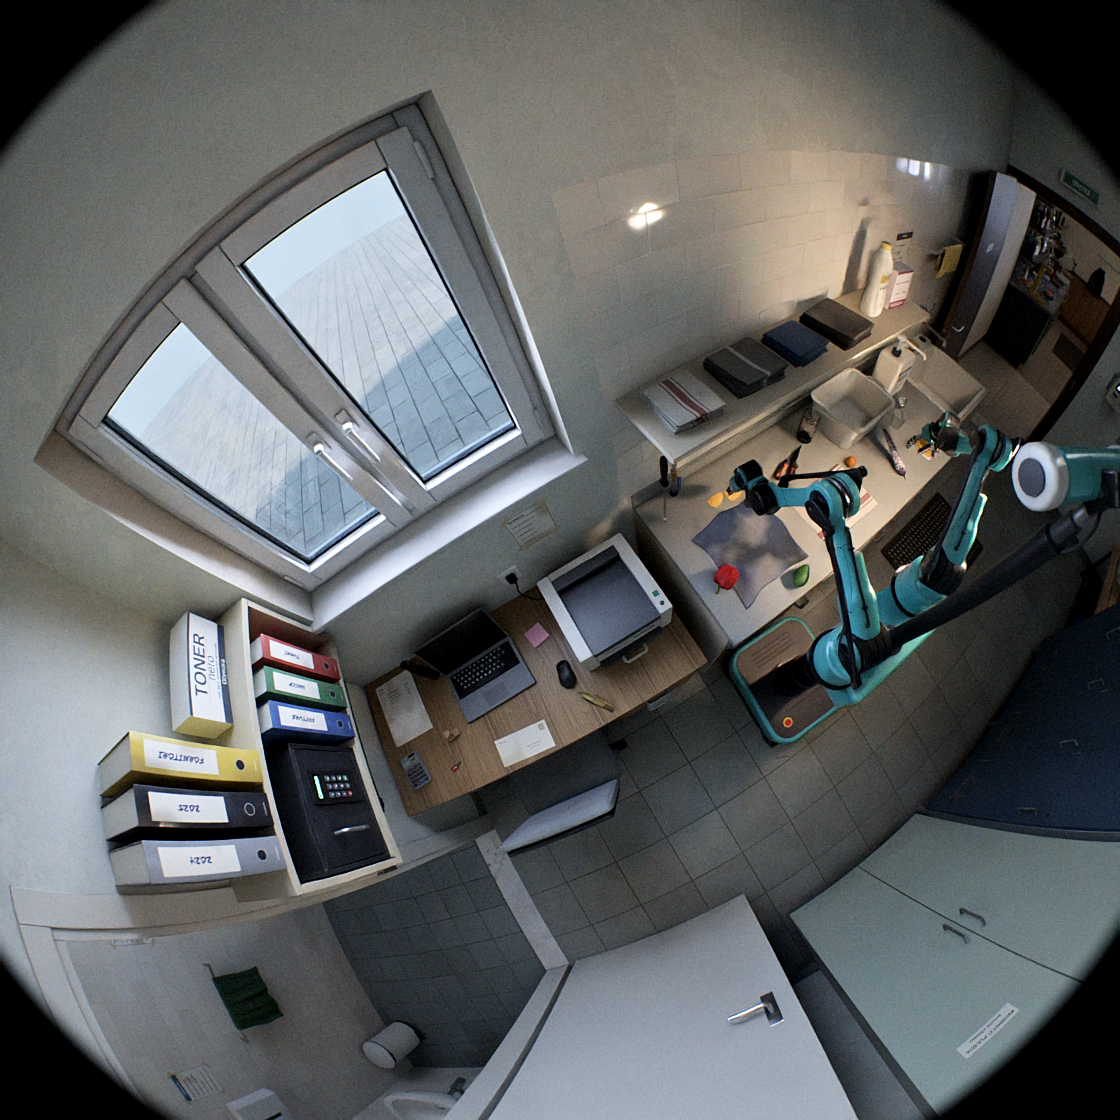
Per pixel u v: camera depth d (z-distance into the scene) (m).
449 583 1.347
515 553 1.394
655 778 1.809
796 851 1.411
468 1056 1.104
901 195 0.655
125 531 0.554
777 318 1.008
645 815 1.733
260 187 0.353
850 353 0.892
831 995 0.726
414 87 0.281
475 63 0.274
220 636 0.827
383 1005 1.362
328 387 0.717
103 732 0.446
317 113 0.254
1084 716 0.485
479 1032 1.215
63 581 0.475
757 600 1.222
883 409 1.281
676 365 1.014
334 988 1.280
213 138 0.196
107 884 0.239
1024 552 0.330
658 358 0.965
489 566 1.381
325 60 0.183
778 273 0.854
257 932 1.210
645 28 0.249
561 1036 0.748
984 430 0.546
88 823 0.286
